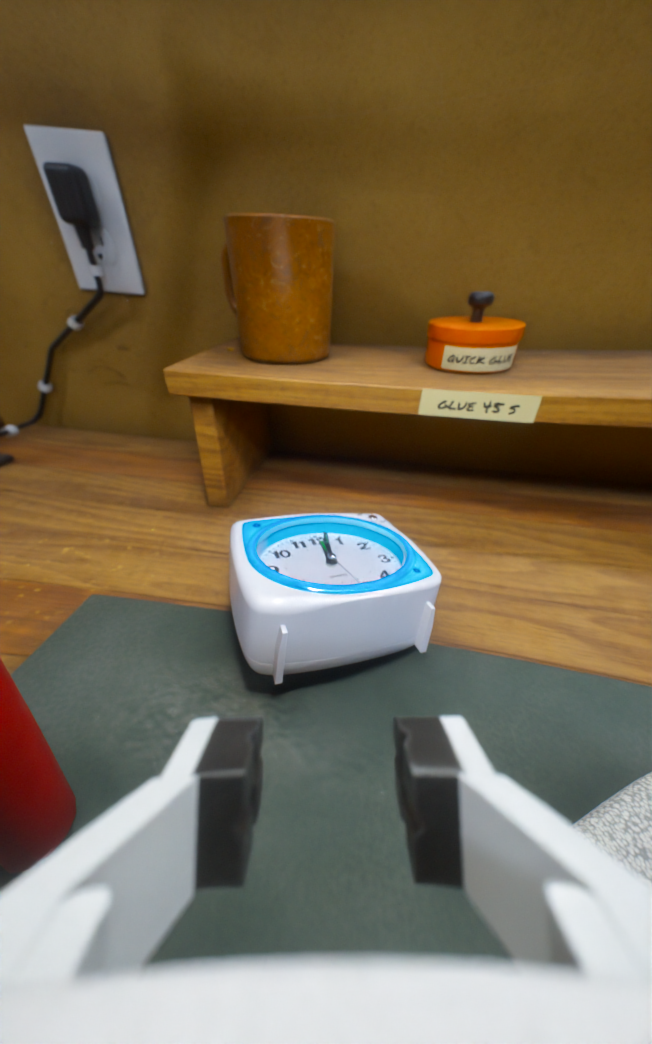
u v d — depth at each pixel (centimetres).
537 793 16.9
